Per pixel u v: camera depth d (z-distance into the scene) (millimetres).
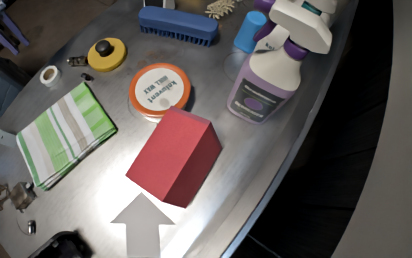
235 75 481
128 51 487
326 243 298
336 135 535
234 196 400
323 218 358
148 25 473
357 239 92
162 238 367
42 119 404
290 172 697
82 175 392
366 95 474
